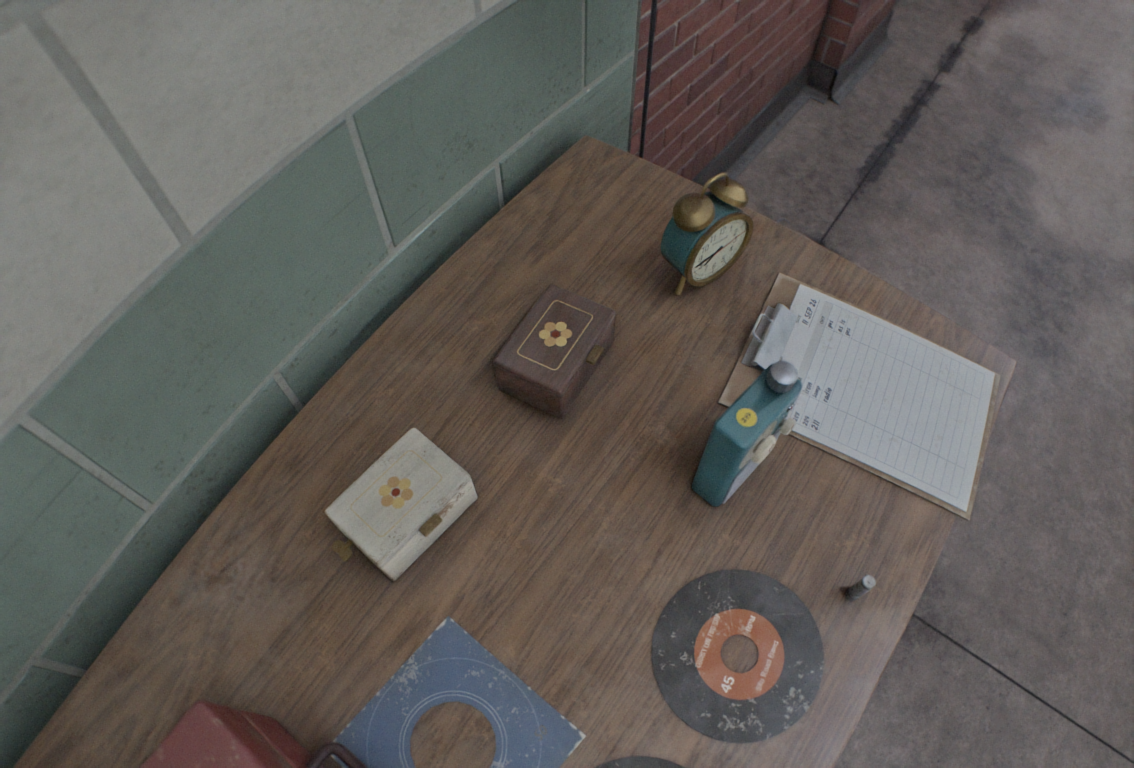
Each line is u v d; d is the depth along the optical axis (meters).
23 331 0.414
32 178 0.364
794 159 1.965
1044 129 2.110
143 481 0.603
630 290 0.802
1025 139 2.080
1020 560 1.491
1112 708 1.361
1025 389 1.669
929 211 1.904
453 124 0.697
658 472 0.715
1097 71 2.277
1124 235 1.920
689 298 0.799
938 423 0.739
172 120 0.423
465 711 0.625
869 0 1.823
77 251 0.418
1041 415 1.641
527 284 0.804
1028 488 1.560
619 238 0.833
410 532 0.621
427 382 0.752
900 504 0.706
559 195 0.862
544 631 0.653
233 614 0.653
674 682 0.635
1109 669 1.394
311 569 0.672
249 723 0.526
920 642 1.419
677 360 0.766
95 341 0.476
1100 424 1.638
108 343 0.486
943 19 2.362
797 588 0.671
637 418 0.738
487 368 0.759
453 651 0.644
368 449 0.721
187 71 0.410
